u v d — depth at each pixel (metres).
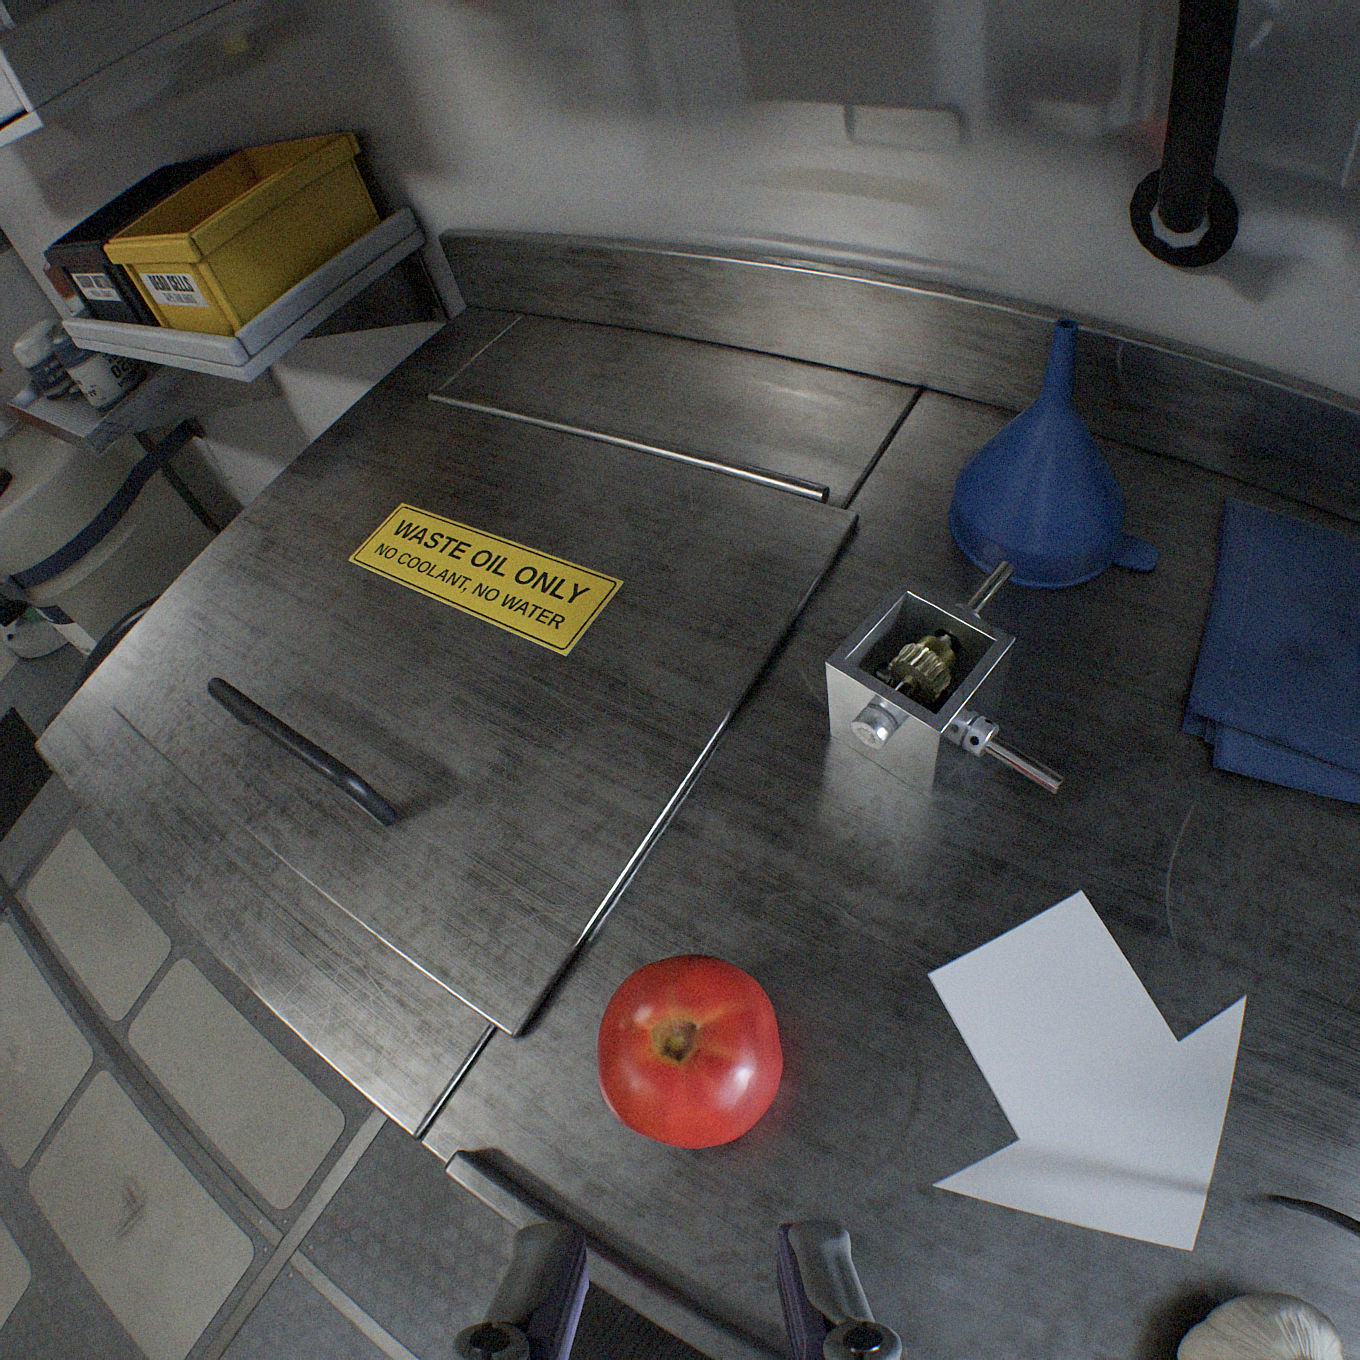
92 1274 0.958
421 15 0.429
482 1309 0.906
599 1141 0.273
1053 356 0.315
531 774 0.361
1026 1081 0.257
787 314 0.484
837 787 0.339
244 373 0.527
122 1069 1.175
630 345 0.556
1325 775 0.289
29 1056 1.207
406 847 0.351
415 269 0.648
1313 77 0.230
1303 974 0.253
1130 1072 0.250
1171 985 0.265
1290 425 0.348
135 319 0.613
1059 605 0.370
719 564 0.412
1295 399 0.336
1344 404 0.321
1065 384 0.321
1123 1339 0.199
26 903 1.416
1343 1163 0.210
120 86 0.622
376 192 0.597
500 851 0.342
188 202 0.572
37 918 1.390
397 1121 0.287
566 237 0.532
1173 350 0.361
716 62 0.378
